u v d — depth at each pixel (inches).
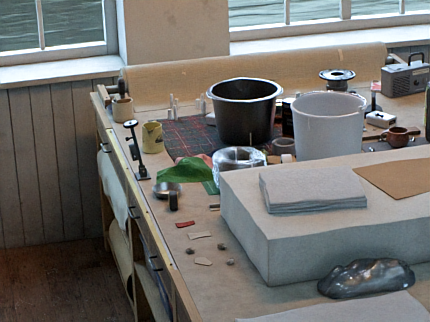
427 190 161.23
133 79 223.10
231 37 248.74
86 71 235.24
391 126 204.53
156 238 169.04
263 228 153.18
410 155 173.80
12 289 230.75
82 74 233.94
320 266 153.59
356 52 229.68
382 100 218.30
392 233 153.90
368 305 146.33
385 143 197.78
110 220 240.76
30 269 238.40
